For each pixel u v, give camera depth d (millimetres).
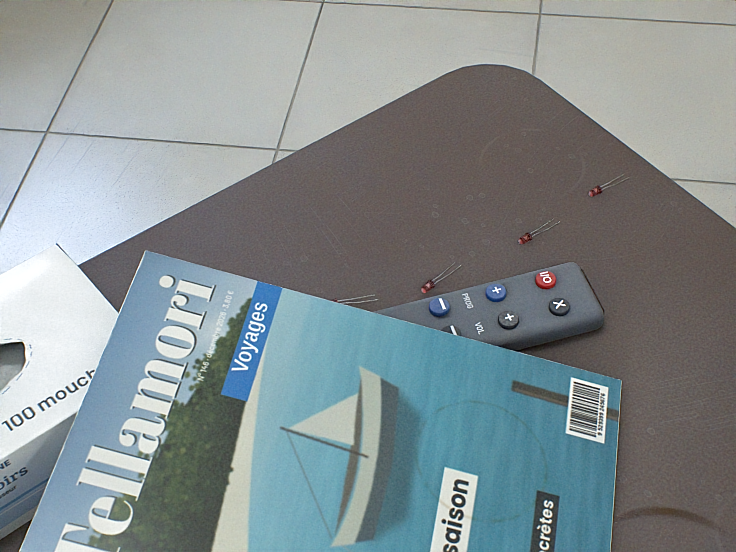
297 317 663
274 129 1467
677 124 1434
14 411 619
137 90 1531
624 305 721
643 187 786
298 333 656
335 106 1489
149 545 564
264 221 784
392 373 652
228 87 1525
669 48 1529
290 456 608
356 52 1558
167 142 1464
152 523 572
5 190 1421
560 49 1539
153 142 1463
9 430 611
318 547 580
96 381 614
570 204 779
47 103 1523
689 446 654
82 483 577
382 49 1559
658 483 639
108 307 661
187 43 1589
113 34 1611
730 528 620
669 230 759
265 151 1442
